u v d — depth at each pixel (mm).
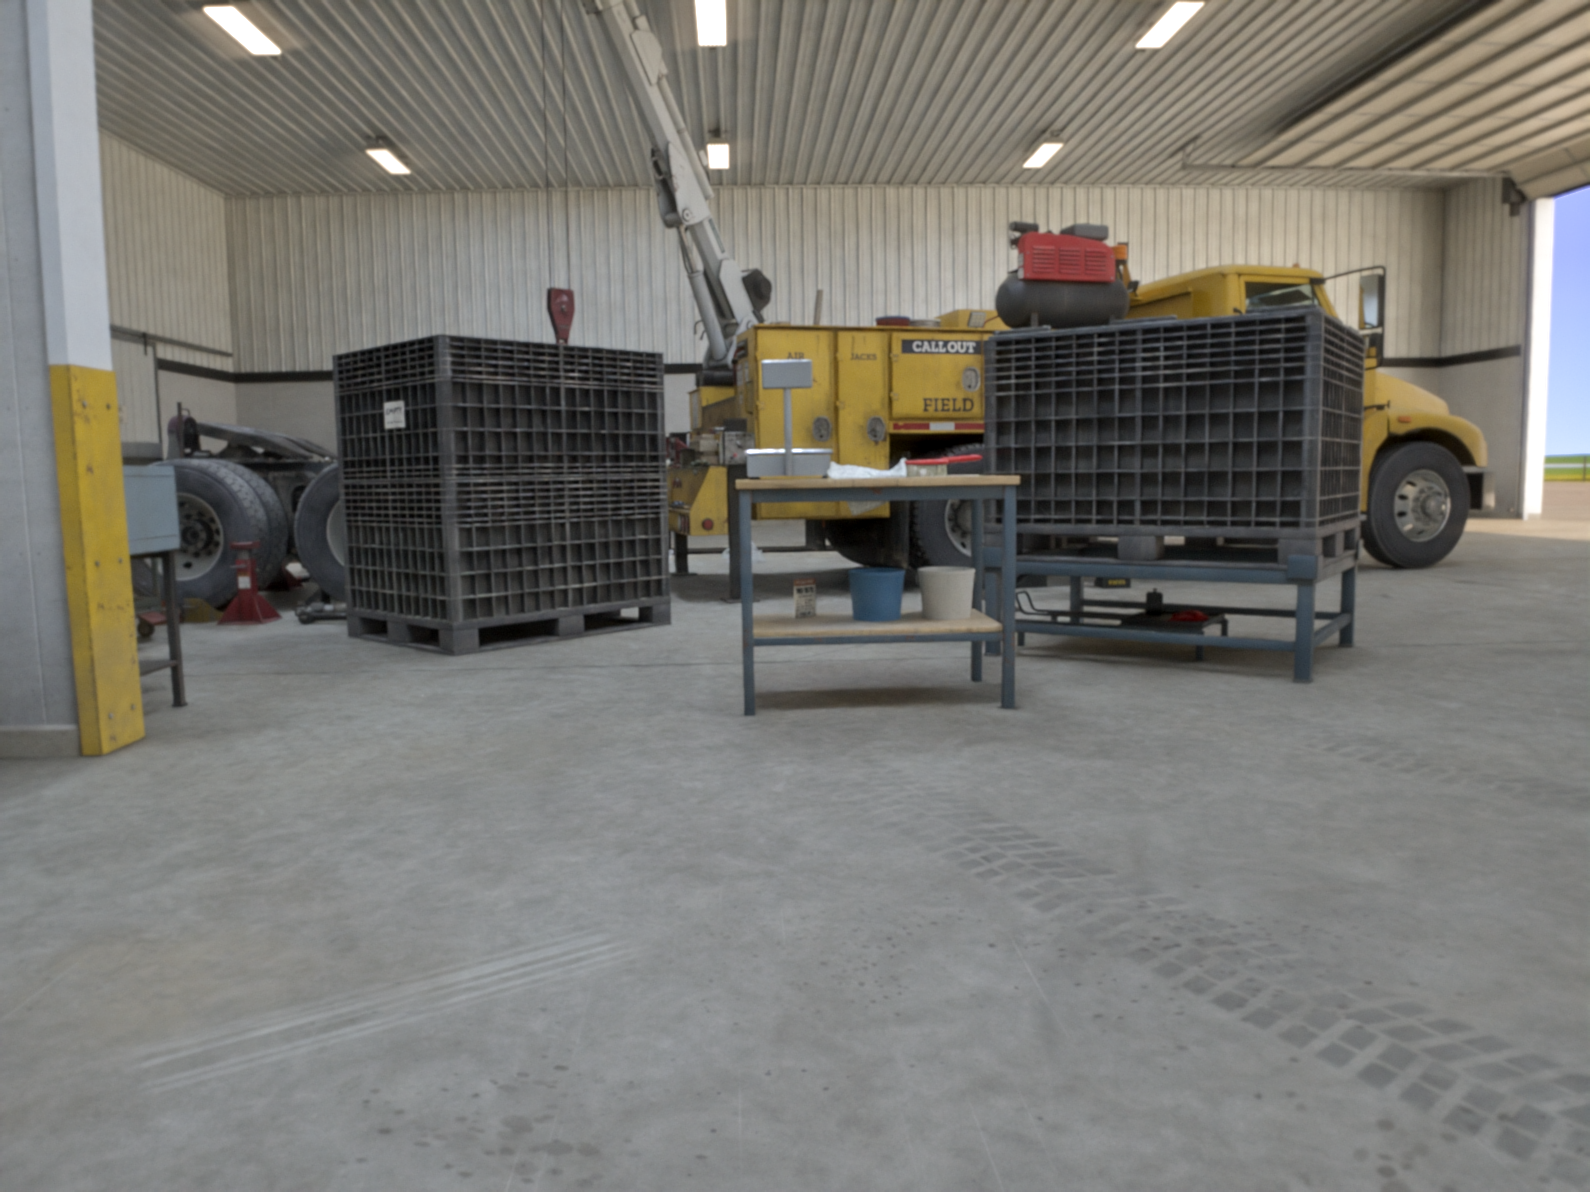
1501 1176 1300
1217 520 4559
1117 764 3237
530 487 5713
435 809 2911
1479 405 17957
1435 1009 1721
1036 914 2152
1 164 3330
